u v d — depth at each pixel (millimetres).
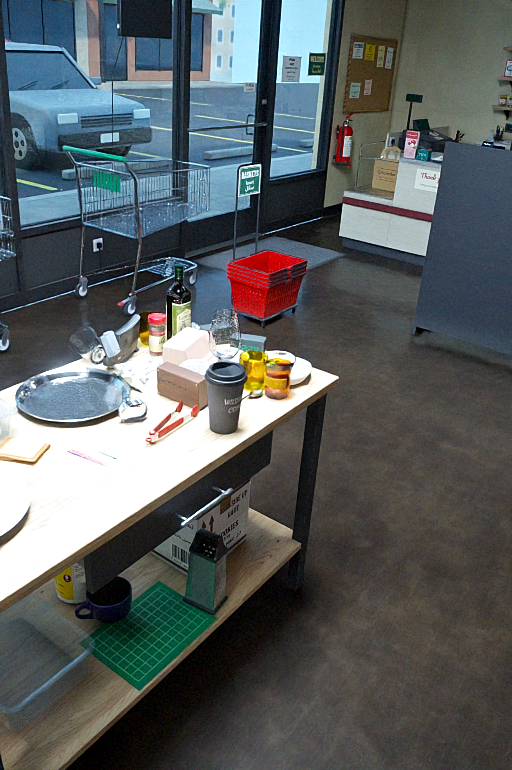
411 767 1663
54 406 1600
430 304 4122
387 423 3228
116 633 1719
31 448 1420
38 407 1591
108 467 1393
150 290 4695
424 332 4311
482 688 1891
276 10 5364
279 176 6231
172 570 1943
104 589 1797
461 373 3789
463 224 3821
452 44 6891
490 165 3614
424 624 2099
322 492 2697
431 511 2627
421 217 5450
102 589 1793
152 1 4213
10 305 4206
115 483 1346
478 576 2309
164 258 4887
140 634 1721
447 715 1805
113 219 4701
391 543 2441
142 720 1739
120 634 1717
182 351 1784
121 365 1728
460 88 7003
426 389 3581
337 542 2429
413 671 1933
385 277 5305
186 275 5038
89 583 1256
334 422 3206
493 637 2064
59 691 1554
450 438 3138
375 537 2466
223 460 1480
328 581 2248
